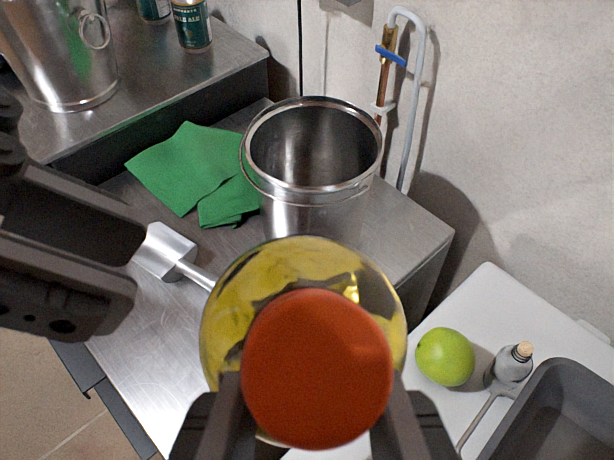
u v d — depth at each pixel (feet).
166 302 2.306
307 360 0.307
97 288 0.415
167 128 2.991
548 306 2.199
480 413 1.685
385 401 0.308
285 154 2.511
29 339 5.085
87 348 2.167
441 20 2.346
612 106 1.969
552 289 2.745
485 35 2.217
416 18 2.315
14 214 0.459
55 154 2.570
